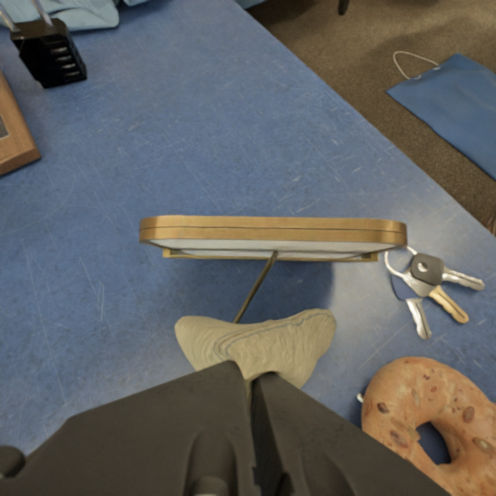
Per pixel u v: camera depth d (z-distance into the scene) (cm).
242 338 11.3
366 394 19.9
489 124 148.5
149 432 5.8
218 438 6.2
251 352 10.1
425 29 194.1
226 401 7.6
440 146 151.3
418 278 25.0
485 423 18.5
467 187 140.3
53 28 33.6
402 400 18.6
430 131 155.8
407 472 6.4
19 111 34.1
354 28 196.1
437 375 19.8
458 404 19.1
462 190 139.6
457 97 156.8
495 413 18.8
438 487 6.2
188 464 5.4
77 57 36.5
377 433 17.8
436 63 179.3
